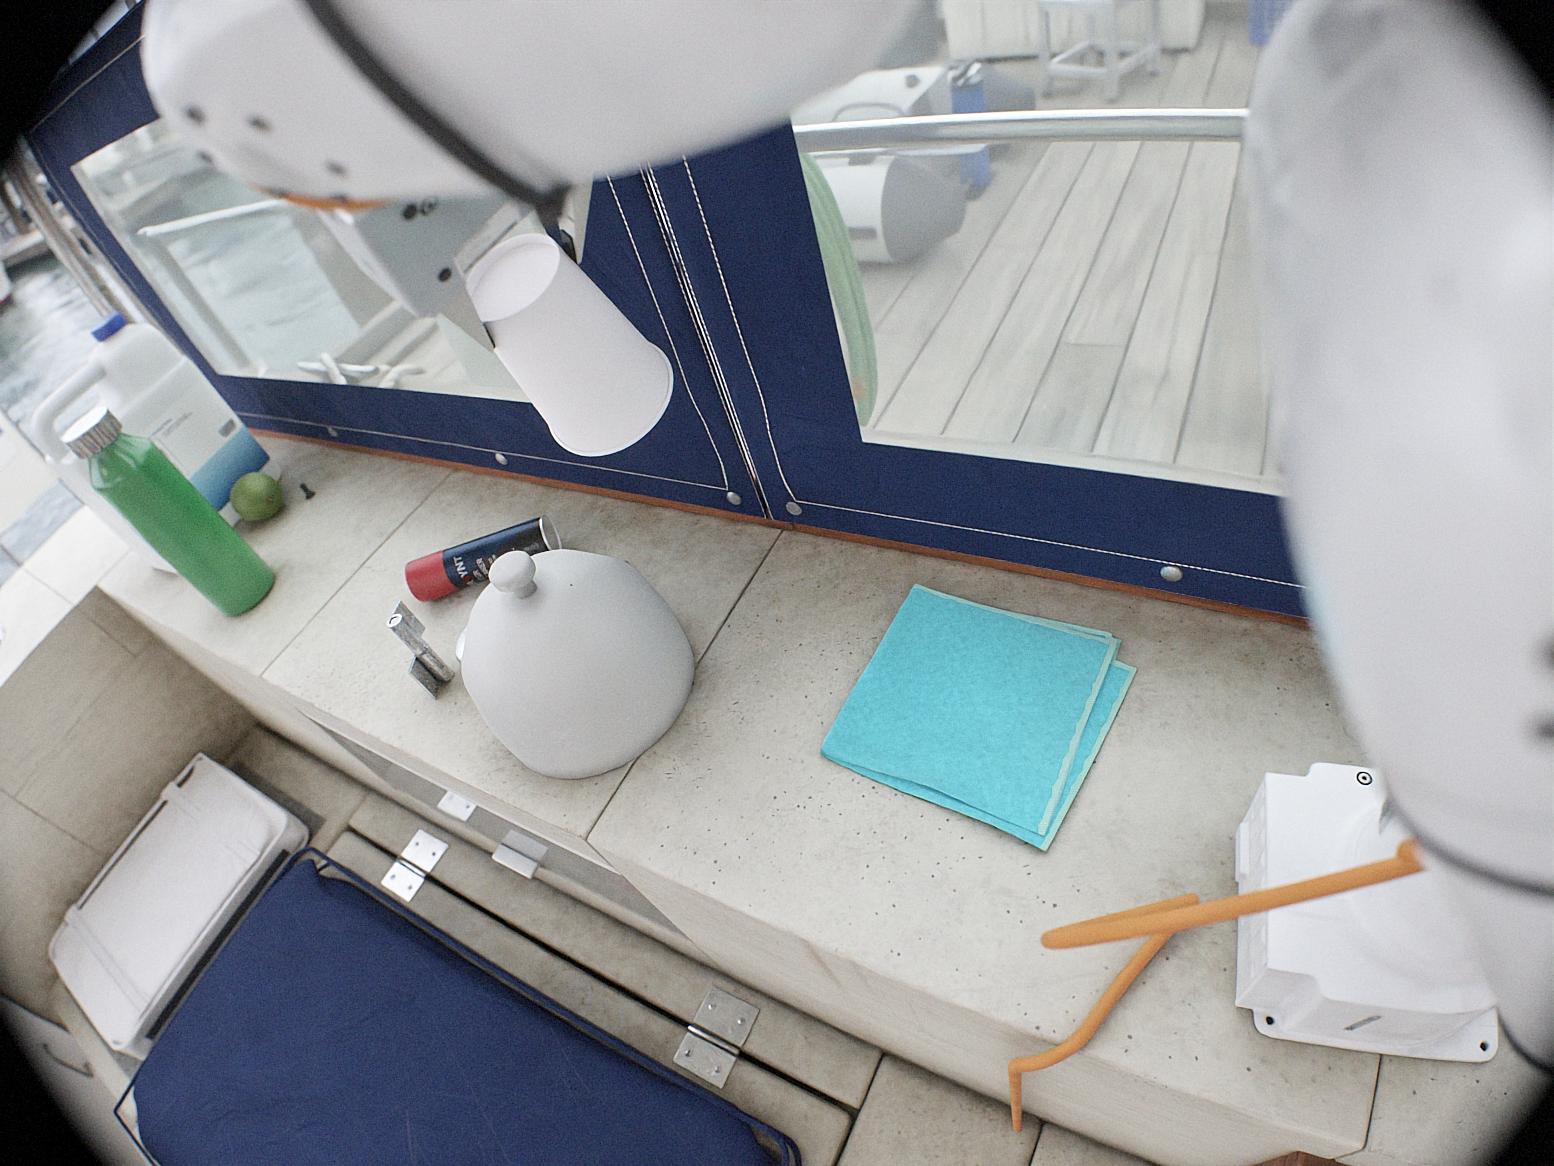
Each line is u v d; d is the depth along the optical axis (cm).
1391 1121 33.4
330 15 10.3
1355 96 9.8
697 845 53.1
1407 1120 33.2
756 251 49.1
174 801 107.9
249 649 79.7
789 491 66.1
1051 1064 39.5
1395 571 7.8
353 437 97.6
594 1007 81.5
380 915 89.5
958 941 45.1
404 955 83.4
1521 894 9.1
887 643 59.5
